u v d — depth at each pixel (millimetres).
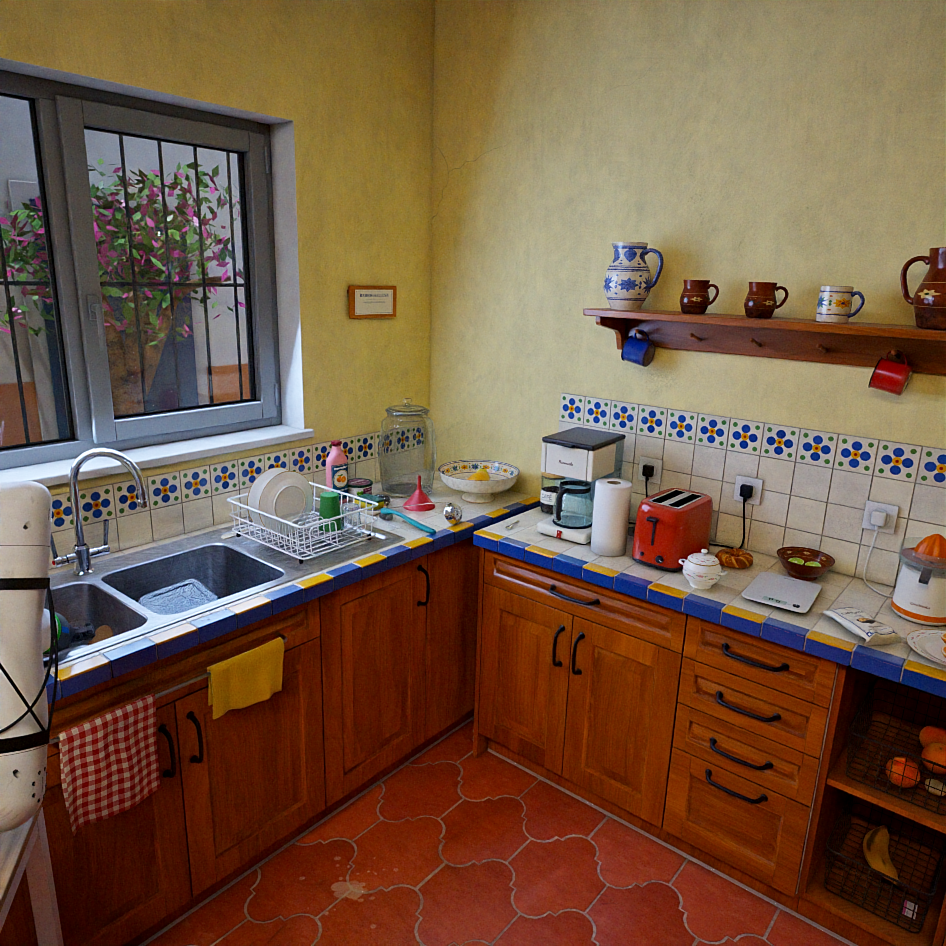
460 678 2715
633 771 2269
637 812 2286
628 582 2101
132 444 2299
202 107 2220
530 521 2573
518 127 2621
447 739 2815
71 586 1959
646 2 2253
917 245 1928
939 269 1773
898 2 1856
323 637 2129
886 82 1904
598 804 2464
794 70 2033
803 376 2169
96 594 1955
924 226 1910
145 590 2124
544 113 2545
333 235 2591
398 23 2634
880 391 2048
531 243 2678
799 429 2193
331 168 2530
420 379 3082
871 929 1902
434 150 2880
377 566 2191
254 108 2267
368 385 2859
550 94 2517
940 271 1770
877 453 2076
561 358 2690
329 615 2130
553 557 2261
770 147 2108
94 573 2024
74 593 1967
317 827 2352
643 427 2519
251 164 2407
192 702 1822
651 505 2169
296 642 2051
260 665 1884
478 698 2643
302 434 2623
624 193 2415
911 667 1670
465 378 3000
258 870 2181
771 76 2072
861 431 2098
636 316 2232
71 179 2001
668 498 2299
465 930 2001
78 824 1590
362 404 2854
